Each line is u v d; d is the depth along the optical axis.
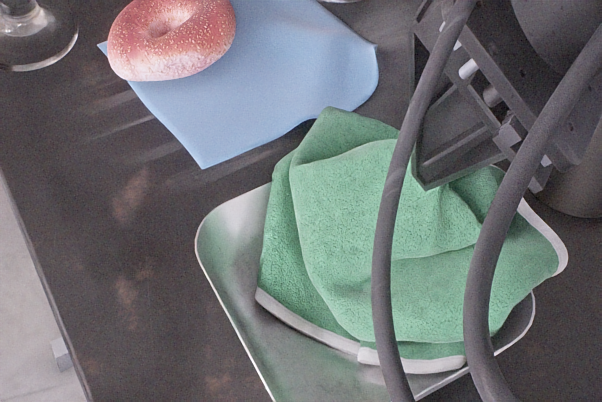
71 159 0.534
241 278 0.454
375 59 0.554
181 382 0.433
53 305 0.466
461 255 0.424
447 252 0.429
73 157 0.535
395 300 0.412
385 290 0.183
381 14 0.614
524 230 0.436
